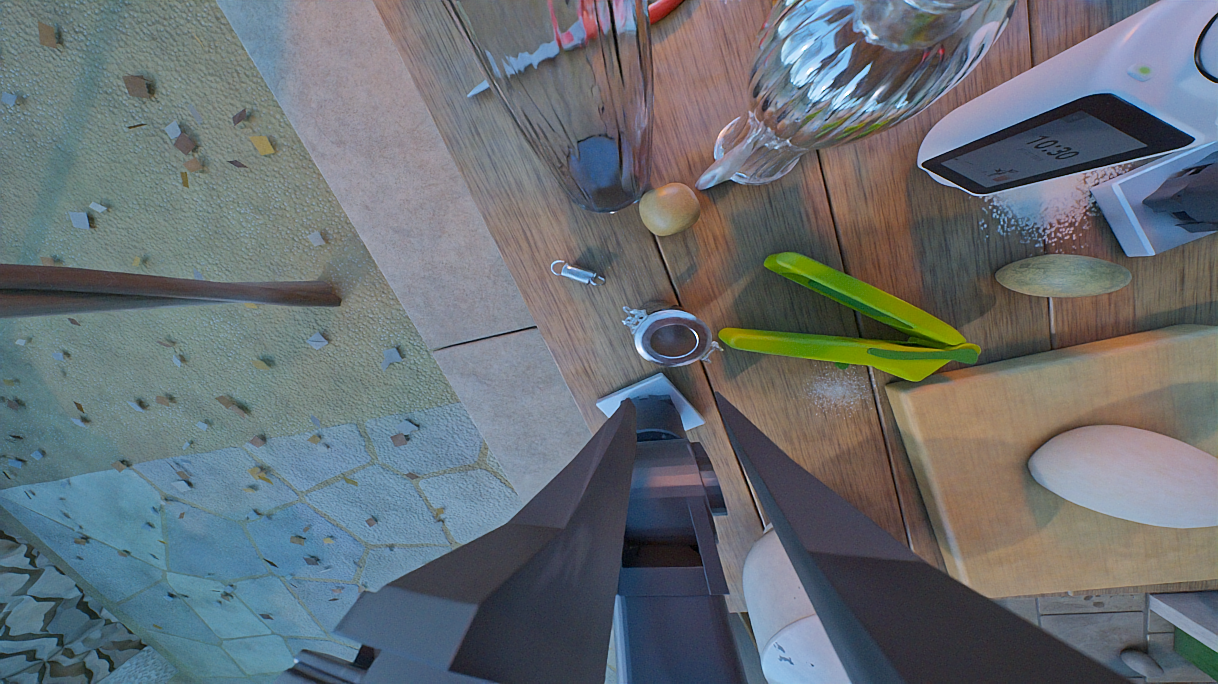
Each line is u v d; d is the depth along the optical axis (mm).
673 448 147
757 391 251
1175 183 170
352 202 400
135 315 1264
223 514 1581
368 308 1141
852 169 199
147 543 1727
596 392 267
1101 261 164
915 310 189
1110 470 183
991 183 175
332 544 1561
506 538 53
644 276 233
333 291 1135
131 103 1008
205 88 969
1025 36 172
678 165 209
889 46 90
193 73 960
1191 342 189
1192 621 1057
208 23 914
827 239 212
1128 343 199
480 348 445
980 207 198
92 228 1163
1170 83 109
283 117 971
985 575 255
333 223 1058
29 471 1649
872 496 269
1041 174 155
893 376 236
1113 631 1216
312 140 382
